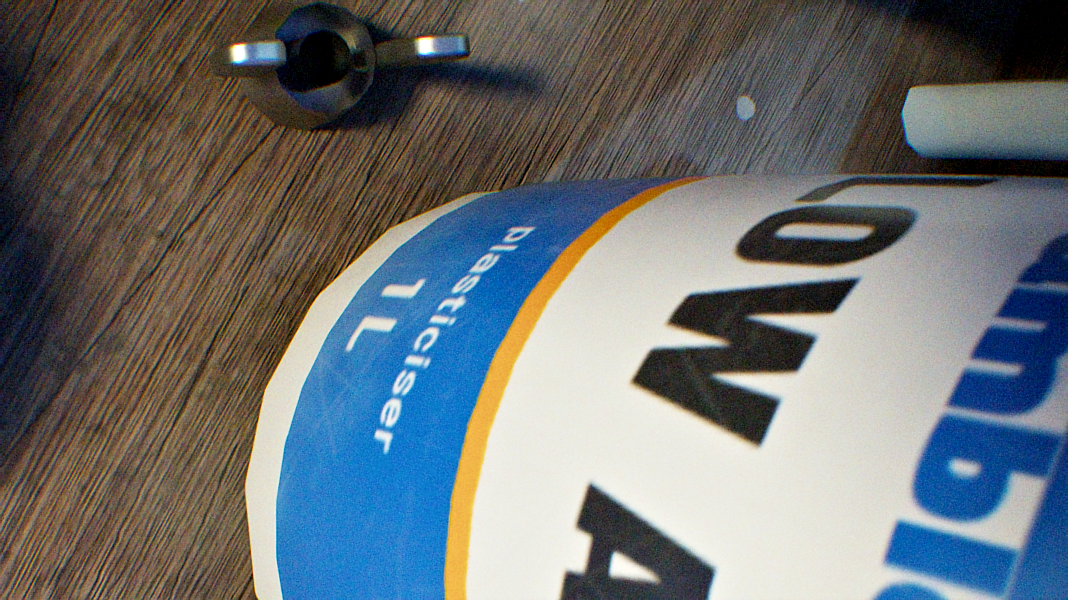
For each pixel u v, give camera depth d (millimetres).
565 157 216
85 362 180
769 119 239
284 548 174
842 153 252
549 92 211
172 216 182
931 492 86
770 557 97
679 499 107
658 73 222
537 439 126
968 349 89
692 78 227
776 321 107
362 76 189
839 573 91
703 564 103
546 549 121
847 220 113
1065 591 75
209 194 184
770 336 107
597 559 115
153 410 188
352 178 196
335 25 187
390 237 185
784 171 244
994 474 82
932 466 87
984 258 95
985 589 80
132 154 176
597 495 116
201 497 196
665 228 133
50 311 176
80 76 169
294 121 185
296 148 190
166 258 183
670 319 118
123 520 190
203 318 189
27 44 164
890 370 94
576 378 125
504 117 207
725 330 112
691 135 230
